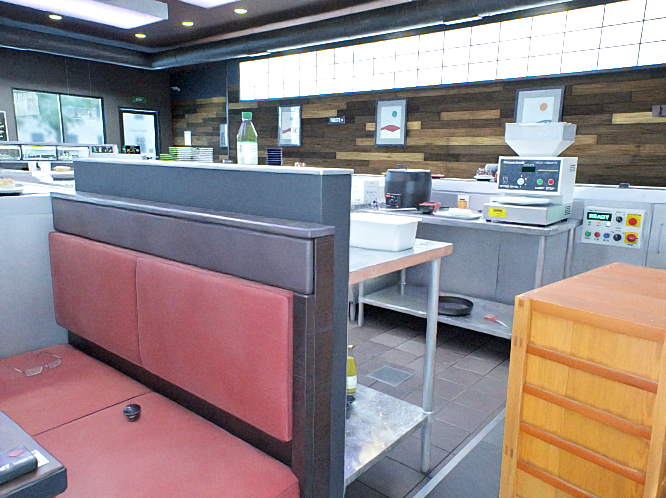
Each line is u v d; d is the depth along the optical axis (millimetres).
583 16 5115
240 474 1245
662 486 1495
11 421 946
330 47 7141
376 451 1710
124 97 11063
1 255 1914
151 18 5825
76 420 1488
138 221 1599
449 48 6028
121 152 11195
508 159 3010
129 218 1632
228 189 1444
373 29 6000
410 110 6548
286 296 1179
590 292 1749
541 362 1673
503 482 1804
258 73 8144
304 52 7458
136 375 1789
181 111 11712
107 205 1712
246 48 7385
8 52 9349
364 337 3460
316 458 1267
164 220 1503
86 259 1789
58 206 1960
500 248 3559
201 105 11218
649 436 1451
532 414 1720
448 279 3854
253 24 7157
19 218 1942
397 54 6500
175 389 1633
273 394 1235
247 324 1258
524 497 1781
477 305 3496
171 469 1262
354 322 3764
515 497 1796
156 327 1543
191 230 1422
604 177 5225
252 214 1392
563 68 5287
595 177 5277
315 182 1227
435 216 3177
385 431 1832
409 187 3438
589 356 1557
